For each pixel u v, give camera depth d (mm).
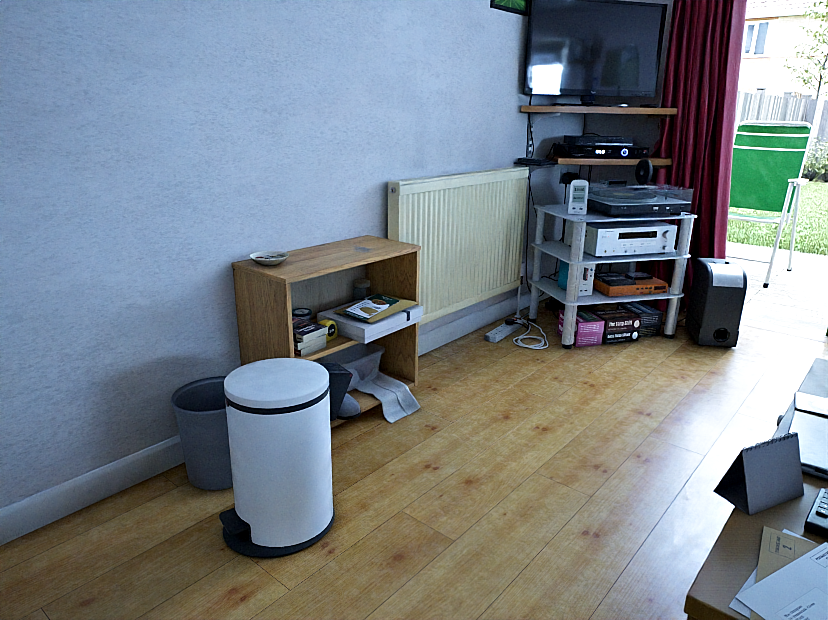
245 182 1859
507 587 1424
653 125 3296
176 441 1859
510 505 1718
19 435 1516
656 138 3302
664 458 1965
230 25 1710
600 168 3546
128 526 1605
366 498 1737
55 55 1397
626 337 2938
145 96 1573
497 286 3002
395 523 1635
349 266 1895
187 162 1700
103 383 1653
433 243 2518
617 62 2966
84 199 1513
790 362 2742
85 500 1674
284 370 1531
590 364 2681
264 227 1950
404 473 1859
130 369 1704
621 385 2481
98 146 1511
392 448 1994
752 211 6960
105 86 1493
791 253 4215
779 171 4246
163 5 1558
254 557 1503
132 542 1547
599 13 2860
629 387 2465
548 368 2632
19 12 1326
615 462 1938
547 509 1704
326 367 1589
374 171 2279
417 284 2187
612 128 3445
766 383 2524
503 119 2868
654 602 1388
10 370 1468
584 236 2693
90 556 1497
